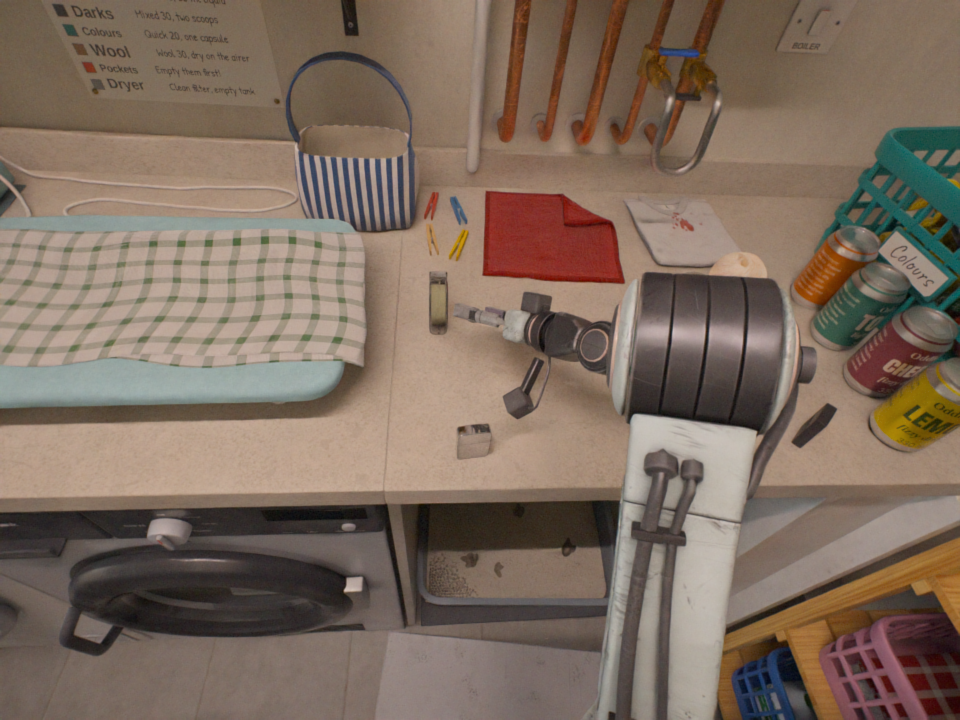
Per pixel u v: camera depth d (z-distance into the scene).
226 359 0.543
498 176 0.921
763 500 0.810
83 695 1.152
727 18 0.754
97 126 0.835
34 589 0.856
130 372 0.526
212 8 0.712
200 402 0.526
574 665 0.577
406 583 0.985
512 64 0.711
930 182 0.660
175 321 0.571
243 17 0.722
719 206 0.952
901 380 0.640
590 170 0.920
